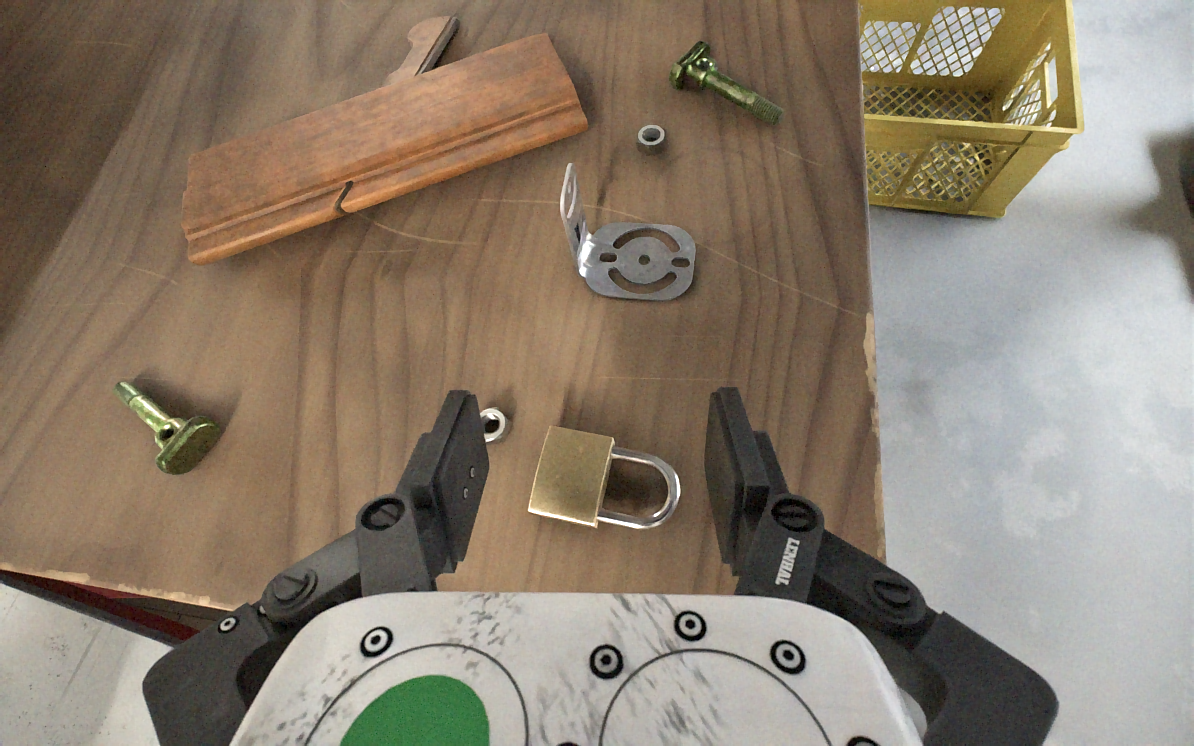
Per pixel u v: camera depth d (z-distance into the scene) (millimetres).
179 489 277
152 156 370
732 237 290
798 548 107
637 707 75
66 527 277
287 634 106
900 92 1374
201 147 368
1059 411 1049
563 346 279
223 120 375
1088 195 1206
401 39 382
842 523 232
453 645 85
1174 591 921
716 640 84
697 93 329
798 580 101
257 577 255
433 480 125
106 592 567
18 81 421
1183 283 1108
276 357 298
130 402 287
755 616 88
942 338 1130
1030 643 920
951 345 1122
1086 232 1175
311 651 86
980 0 1165
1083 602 931
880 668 82
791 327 267
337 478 268
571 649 83
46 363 317
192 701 95
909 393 1097
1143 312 1097
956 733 85
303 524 262
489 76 332
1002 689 90
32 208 367
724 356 266
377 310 301
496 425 268
